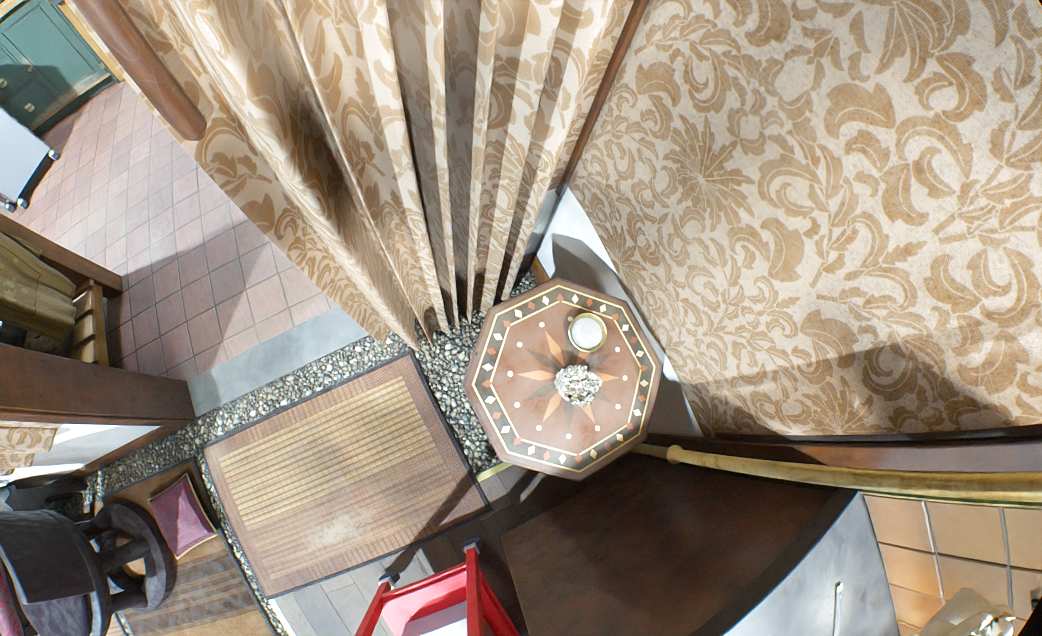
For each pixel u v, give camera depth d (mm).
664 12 380
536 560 755
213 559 898
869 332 318
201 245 1242
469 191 529
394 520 1050
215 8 131
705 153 456
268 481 1026
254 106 199
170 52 184
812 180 322
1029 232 128
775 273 427
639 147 577
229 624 825
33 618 360
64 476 777
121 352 1058
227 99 254
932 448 249
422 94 323
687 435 824
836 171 291
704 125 434
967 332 203
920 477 176
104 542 763
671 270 640
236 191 333
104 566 587
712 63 369
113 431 747
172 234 1236
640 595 462
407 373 1202
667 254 632
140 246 1198
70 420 532
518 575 716
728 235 481
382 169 394
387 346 1231
